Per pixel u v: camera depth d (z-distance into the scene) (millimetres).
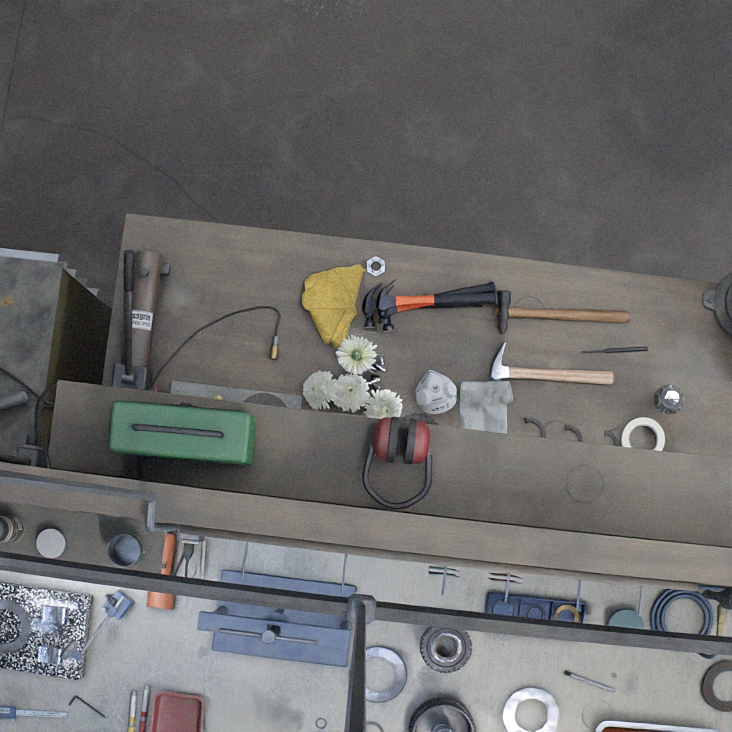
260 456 3267
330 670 3884
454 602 3903
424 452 3204
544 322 3941
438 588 3907
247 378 3927
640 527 3248
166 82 4939
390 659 3880
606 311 3923
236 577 3895
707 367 3928
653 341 3935
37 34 4960
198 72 4943
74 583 3910
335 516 3042
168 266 3930
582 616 3881
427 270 3957
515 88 4934
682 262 4870
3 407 3815
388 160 4908
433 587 3907
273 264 3960
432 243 4878
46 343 3858
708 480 3258
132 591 3907
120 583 1524
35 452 3535
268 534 3039
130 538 3521
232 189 4899
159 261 3896
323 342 3937
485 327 3940
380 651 3883
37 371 3850
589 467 3262
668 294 3949
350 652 3889
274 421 3275
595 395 3920
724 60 4945
